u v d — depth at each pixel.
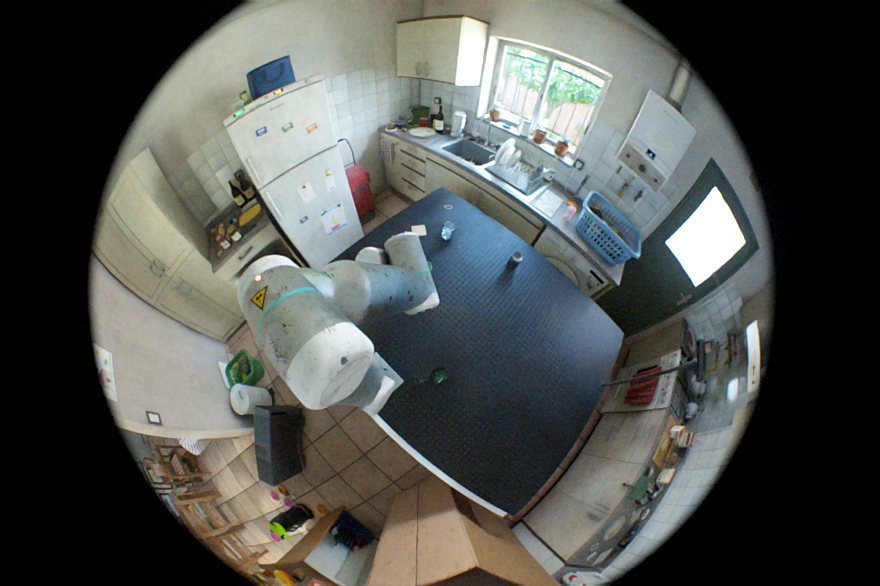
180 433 0.363
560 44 0.517
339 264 0.285
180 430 0.366
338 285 0.267
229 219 1.112
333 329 0.174
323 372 0.147
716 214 0.366
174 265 0.684
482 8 0.511
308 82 0.612
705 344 0.715
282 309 0.167
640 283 1.295
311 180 1.161
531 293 1.111
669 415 0.596
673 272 0.937
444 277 1.129
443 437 0.777
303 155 0.981
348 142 1.615
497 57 0.992
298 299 0.180
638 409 0.942
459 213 1.355
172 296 0.745
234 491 0.748
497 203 1.486
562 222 1.220
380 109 1.600
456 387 0.883
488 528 0.614
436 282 1.118
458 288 1.104
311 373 0.144
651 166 0.622
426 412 0.827
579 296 1.119
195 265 0.870
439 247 1.217
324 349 0.156
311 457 1.203
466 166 1.427
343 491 1.091
